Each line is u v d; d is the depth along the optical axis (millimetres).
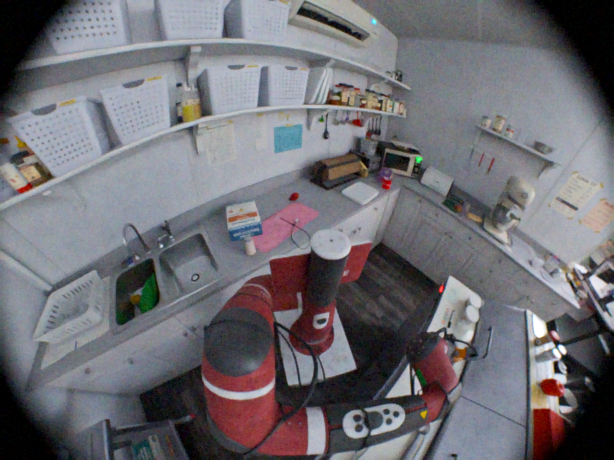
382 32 1089
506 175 1131
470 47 790
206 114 787
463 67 956
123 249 851
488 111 1007
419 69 1322
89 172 521
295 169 1587
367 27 808
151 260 931
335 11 629
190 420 767
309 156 1602
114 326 546
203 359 176
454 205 1537
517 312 535
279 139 1306
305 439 154
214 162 1080
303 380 622
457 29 692
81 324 443
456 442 262
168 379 989
